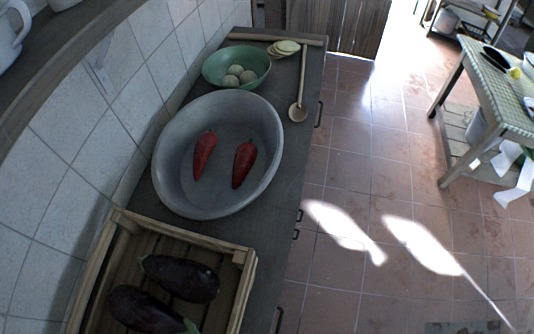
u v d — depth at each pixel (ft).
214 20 2.739
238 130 2.223
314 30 7.024
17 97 0.384
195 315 1.364
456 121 5.127
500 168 4.336
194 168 1.939
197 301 1.252
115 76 1.492
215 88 2.343
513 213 4.411
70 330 0.998
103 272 1.545
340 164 5.311
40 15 0.713
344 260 4.219
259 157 2.064
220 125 2.261
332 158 5.397
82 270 1.393
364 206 4.772
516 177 4.228
